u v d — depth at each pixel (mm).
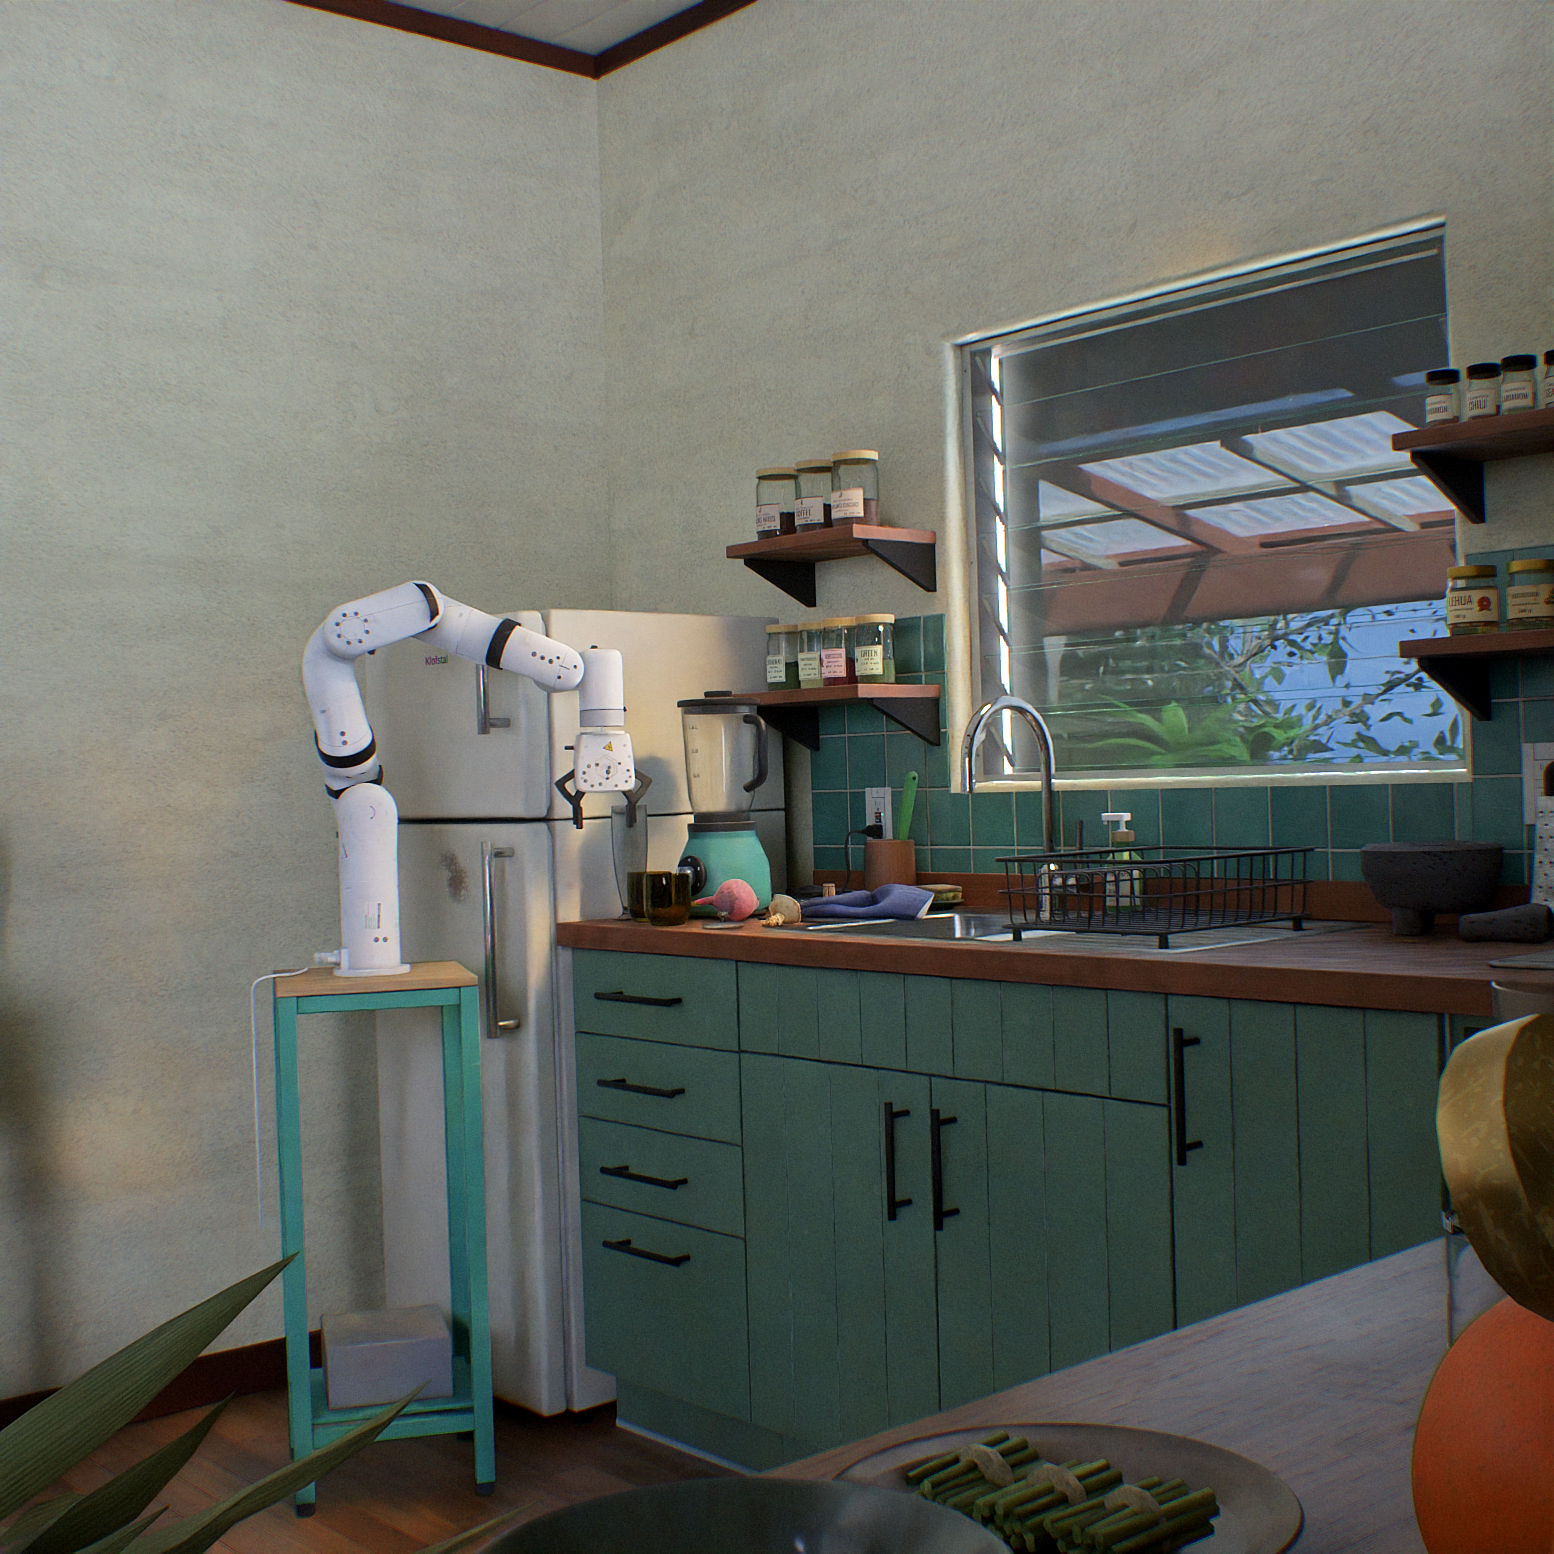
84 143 3542
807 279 3808
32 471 3468
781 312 3868
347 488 3886
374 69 3946
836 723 3765
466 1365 3338
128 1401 428
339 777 3292
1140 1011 2479
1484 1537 399
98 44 3562
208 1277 3650
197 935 3655
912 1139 2792
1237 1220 2373
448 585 4036
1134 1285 2494
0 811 3417
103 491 3554
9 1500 407
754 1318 3063
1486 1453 401
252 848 3733
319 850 3827
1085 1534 564
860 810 3719
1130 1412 729
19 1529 432
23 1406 3398
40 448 3478
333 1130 3831
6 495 3436
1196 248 3114
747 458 3954
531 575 4172
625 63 4218
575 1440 3380
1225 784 3095
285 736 3784
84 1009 3508
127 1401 428
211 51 3711
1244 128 3039
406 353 3982
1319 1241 2285
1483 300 2743
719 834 3394
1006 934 2854
